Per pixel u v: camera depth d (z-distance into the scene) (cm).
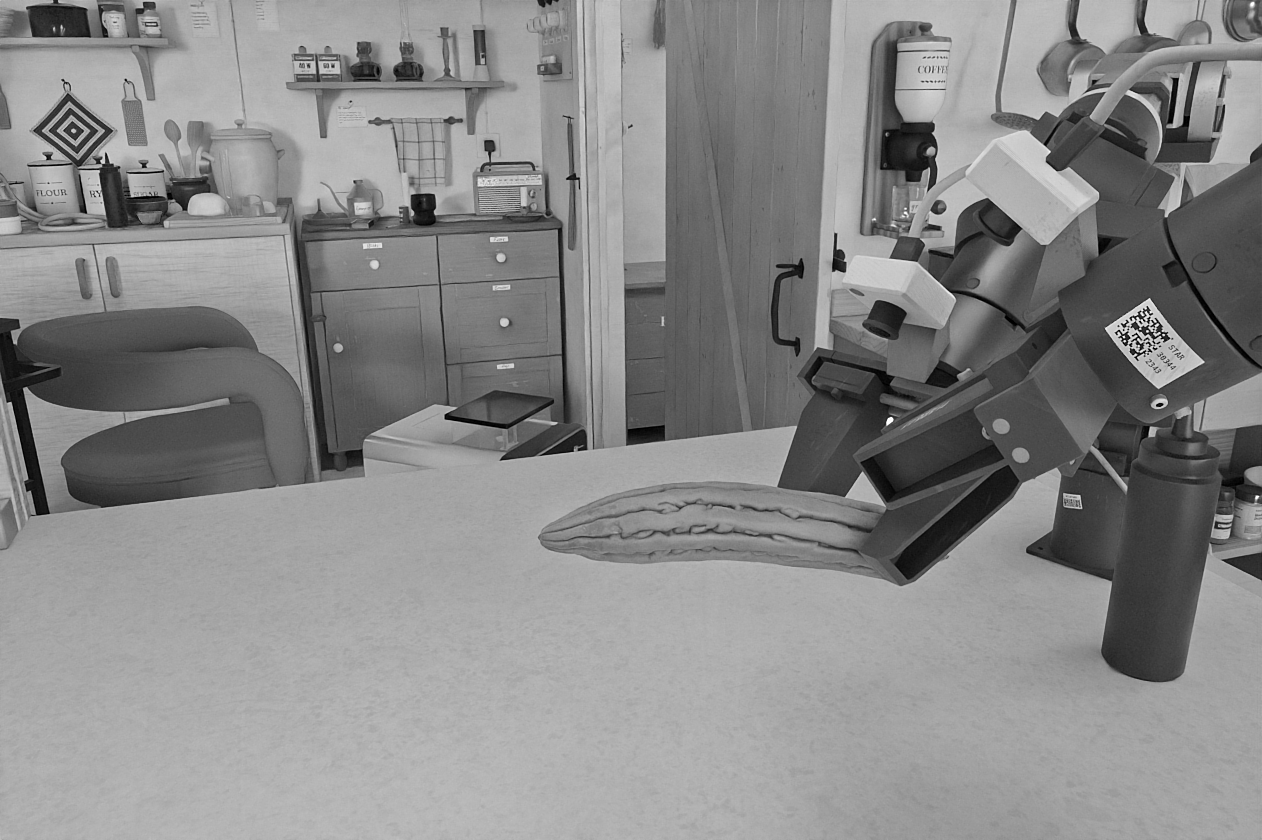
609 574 85.3
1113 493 82.4
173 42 309.7
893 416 48.6
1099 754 61.6
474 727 64.8
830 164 132.7
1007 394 27.9
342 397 330.4
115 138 318.7
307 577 85.3
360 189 335.2
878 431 48.2
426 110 344.7
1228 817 56.1
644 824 56.0
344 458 340.5
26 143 311.8
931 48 157.7
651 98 367.0
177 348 251.7
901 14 165.6
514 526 95.0
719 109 175.7
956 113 174.2
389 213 351.4
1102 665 71.1
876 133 168.7
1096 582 83.1
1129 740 62.9
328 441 333.4
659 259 387.0
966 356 44.1
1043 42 175.1
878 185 171.8
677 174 207.4
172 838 55.3
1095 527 83.6
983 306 44.8
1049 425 27.4
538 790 58.8
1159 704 66.5
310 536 93.2
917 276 41.1
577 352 339.2
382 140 343.4
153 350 248.7
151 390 203.0
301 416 220.7
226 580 84.9
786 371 152.3
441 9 336.4
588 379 322.8
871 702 67.0
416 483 105.8
